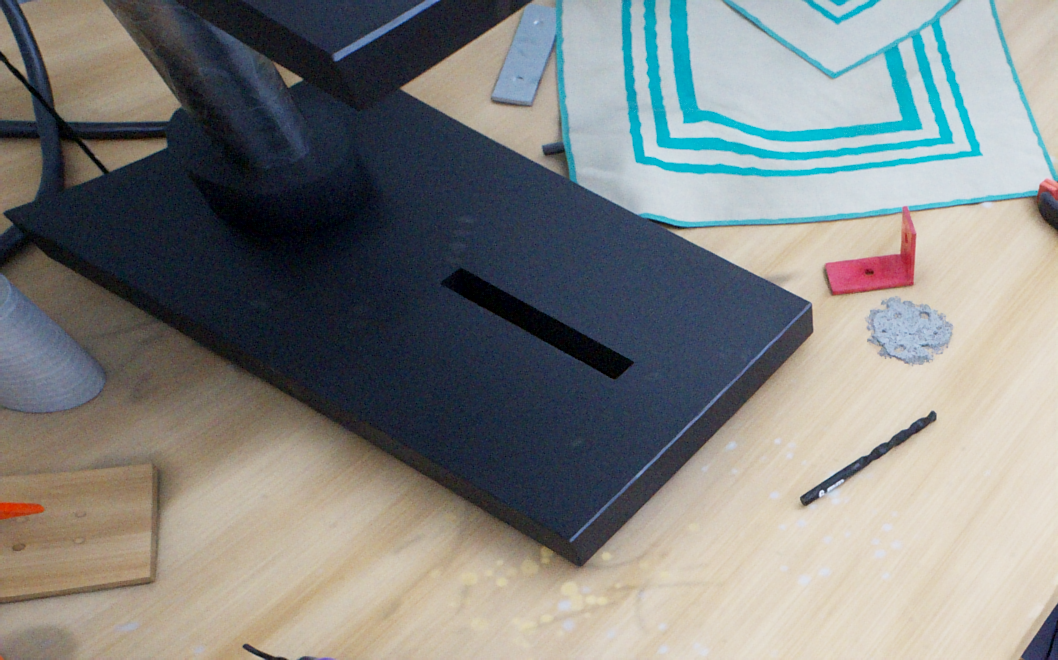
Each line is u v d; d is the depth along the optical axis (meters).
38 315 0.526
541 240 0.583
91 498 0.514
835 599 0.505
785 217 0.644
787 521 0.528
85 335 0.571
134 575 0.493
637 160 0.641
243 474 0.531
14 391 0.532
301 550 0.509
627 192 0.635
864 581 0.511
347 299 0.553
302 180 0.558
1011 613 0.504
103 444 0.536
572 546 0.484
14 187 0.618
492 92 0.694
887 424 0.564
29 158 0.630
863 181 0.663
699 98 0.697
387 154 0.612
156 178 0.588
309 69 0.348
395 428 0.511
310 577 0.502
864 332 0.599
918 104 0.704
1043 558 0.521
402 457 0.523
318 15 0.345
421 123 0.627
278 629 0.487
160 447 0.537
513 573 0.507
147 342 0.571
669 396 0.528
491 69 0.705
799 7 0.750
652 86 0.703
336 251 0.571
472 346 0.541
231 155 0.557
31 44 0.639
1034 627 0.513
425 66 0.360
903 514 0.533
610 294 0.564
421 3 0.352
